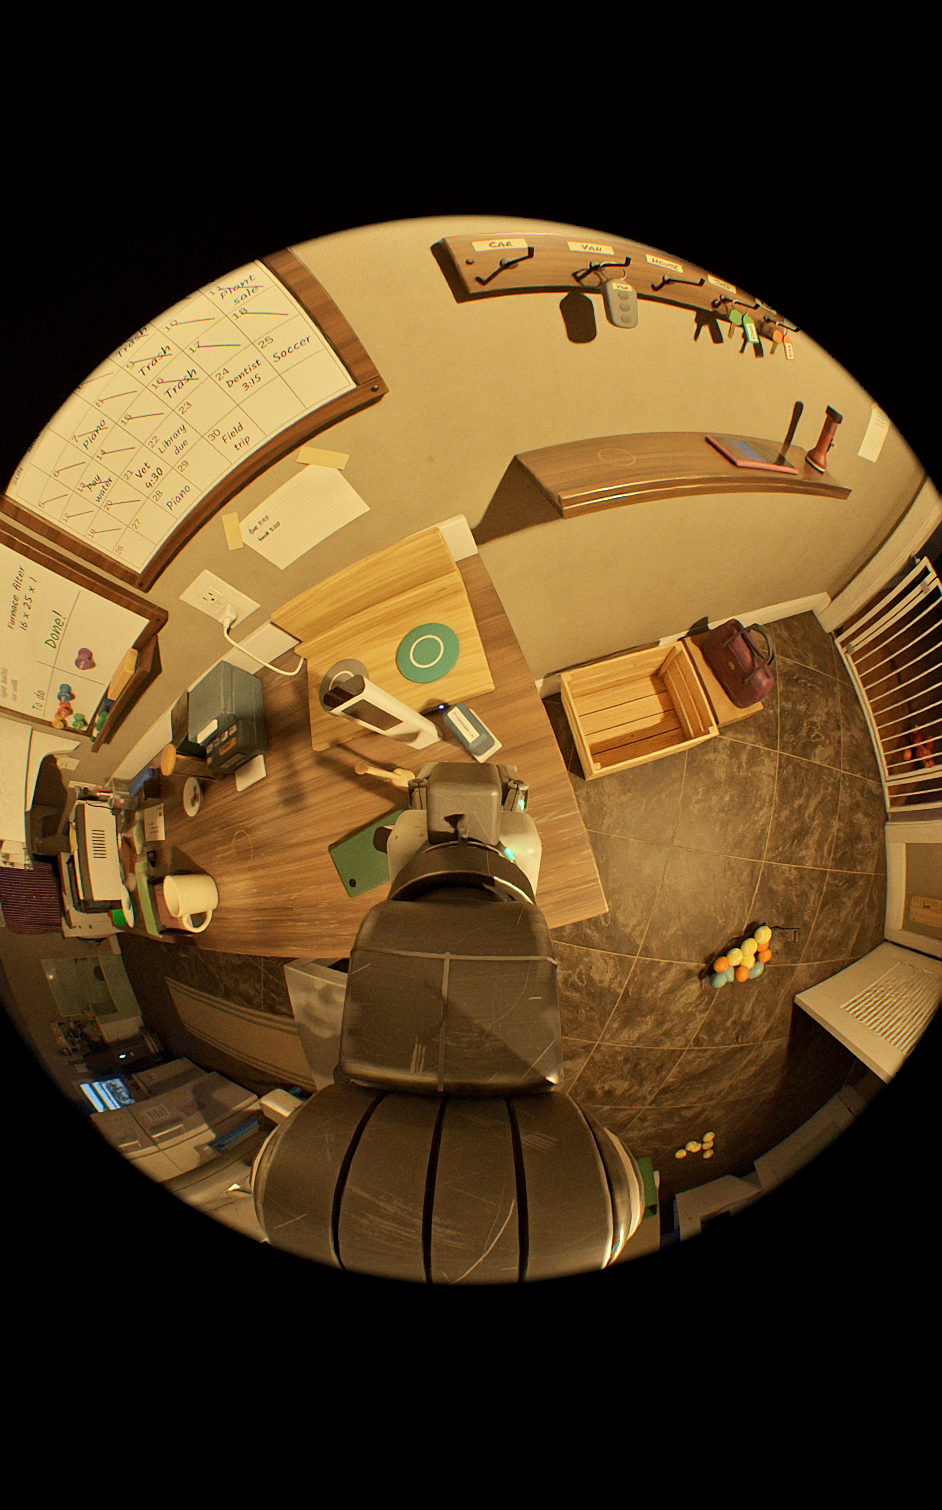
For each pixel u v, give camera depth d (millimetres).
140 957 1787
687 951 848
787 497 314
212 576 307
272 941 423
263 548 313
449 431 246
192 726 420
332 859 414
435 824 98
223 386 93
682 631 909
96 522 121
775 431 172
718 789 924
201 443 139
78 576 150
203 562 284
